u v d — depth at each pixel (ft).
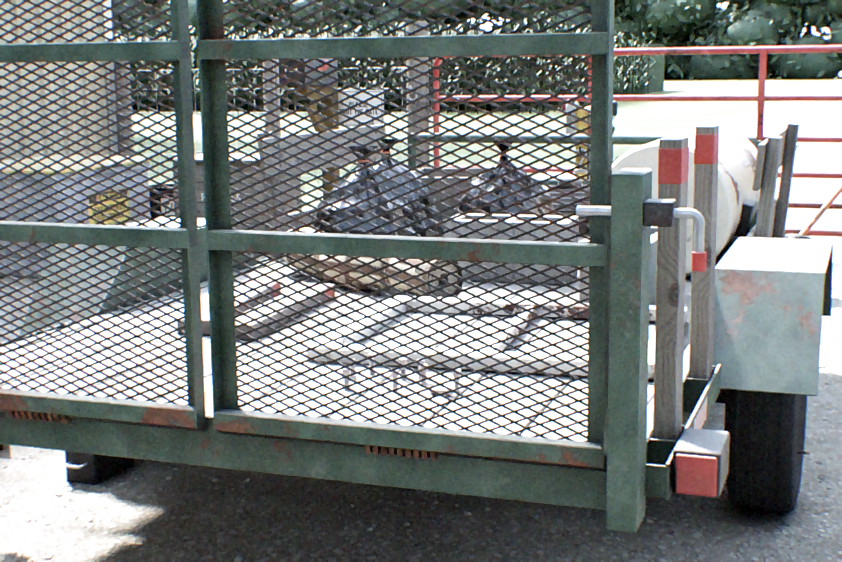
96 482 11.553
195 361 7.589
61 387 8.068
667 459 7.235
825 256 10.246
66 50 7.515
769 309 9.423
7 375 8.205
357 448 7.476
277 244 7.249
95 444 8.120
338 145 7.127
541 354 8.877
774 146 12.400
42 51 7.573
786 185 15.330
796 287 9.444
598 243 6.699
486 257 6.828
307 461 7.606
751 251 10.563
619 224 6.421
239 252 7.472
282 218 14.414
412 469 7.374
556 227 12.297
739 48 24.087
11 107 25.720
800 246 10.824
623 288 6.468
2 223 7.887
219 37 7.269
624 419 6.579
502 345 9.449
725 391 10.703
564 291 12.066
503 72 6.734
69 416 8.027
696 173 8.432
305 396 7.479
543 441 6.924
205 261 12.802
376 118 7.025
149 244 7.542
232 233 7.337
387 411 7.903
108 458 11.720
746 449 9.846
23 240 7.850
